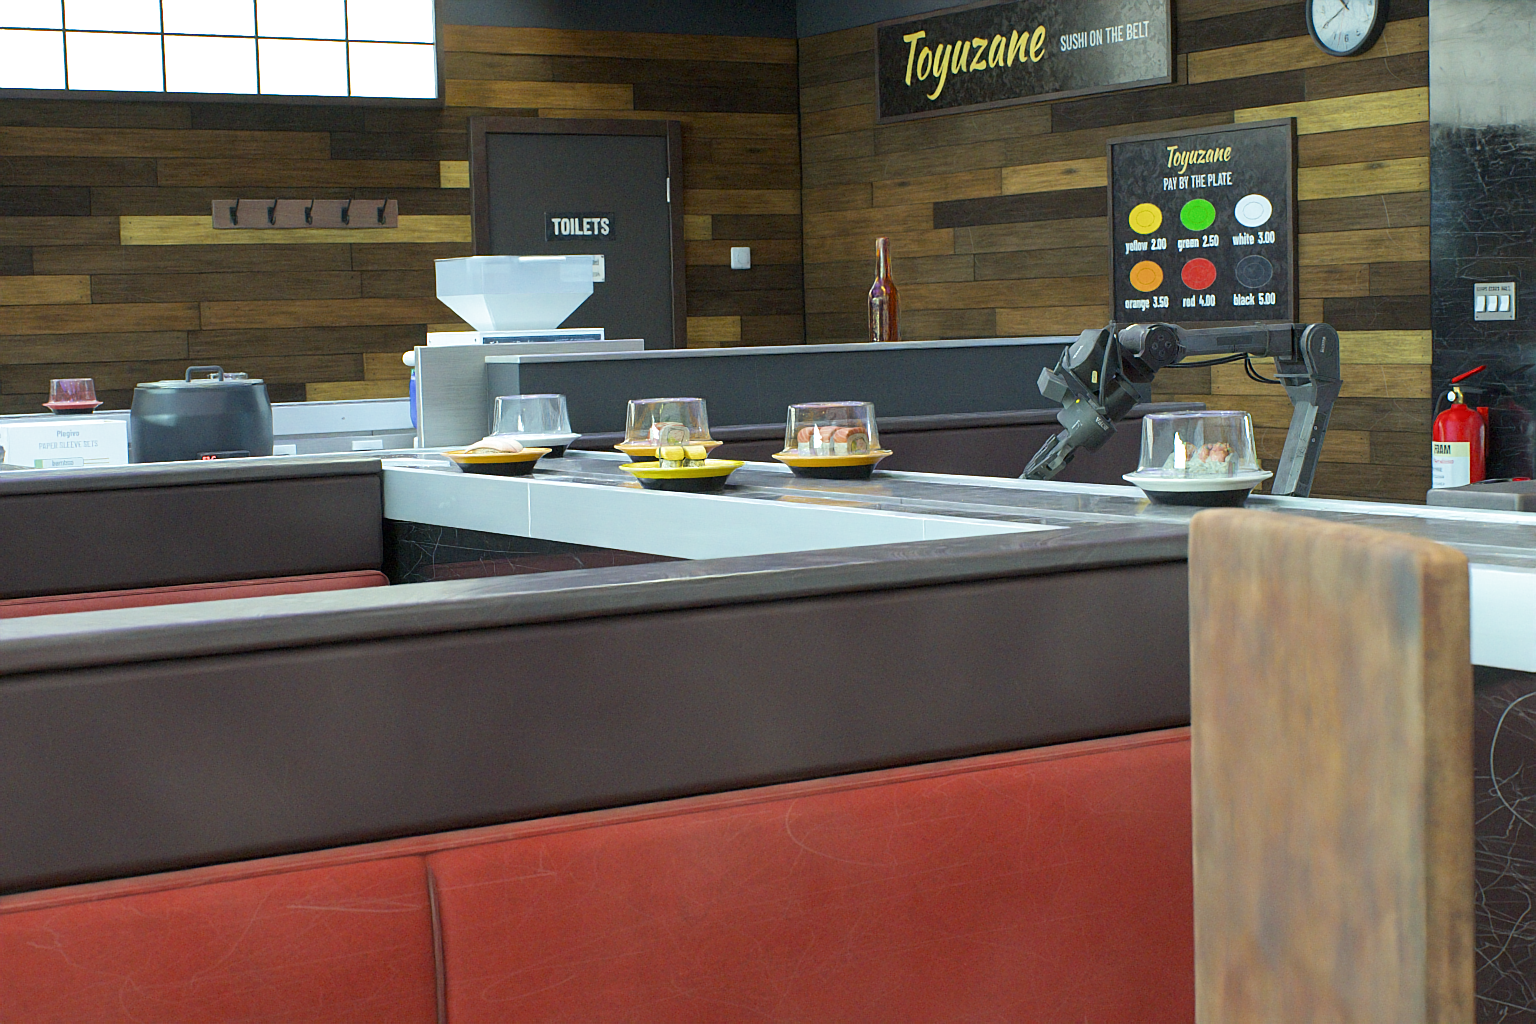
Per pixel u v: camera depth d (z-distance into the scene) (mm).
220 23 8742
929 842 1829
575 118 9511
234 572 3398
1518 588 1778
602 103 9612
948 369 4485
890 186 9567
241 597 3374
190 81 8696
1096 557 1939
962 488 2848
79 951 1503
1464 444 7010
